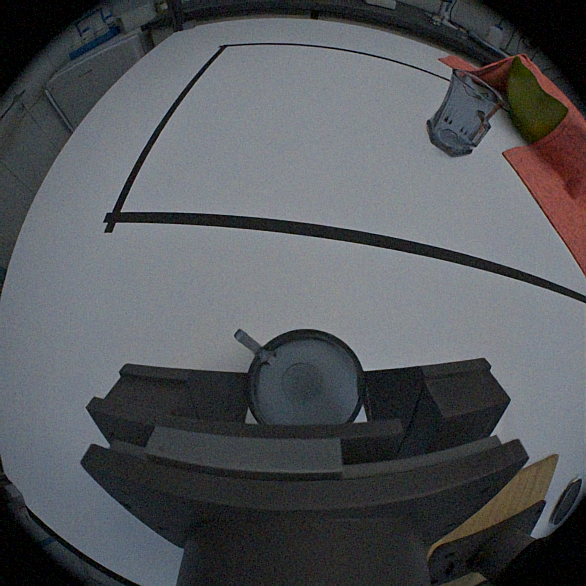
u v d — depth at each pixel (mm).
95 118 275
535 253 221
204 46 327
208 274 208
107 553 129
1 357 180
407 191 231
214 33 352
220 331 197
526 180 246
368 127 253
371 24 406
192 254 212
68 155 255
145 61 327
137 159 242
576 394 175
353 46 325
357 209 224
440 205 228
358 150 243
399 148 246
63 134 729
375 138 249
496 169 250
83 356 188
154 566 133
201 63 302
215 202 224
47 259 212
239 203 224
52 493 143
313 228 218
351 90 274
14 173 520
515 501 138
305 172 233
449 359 192
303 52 308
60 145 743
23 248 217
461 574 108
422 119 265
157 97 276
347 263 211
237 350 194
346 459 51
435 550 131
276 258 211
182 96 272
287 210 222
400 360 193
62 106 587
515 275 212
